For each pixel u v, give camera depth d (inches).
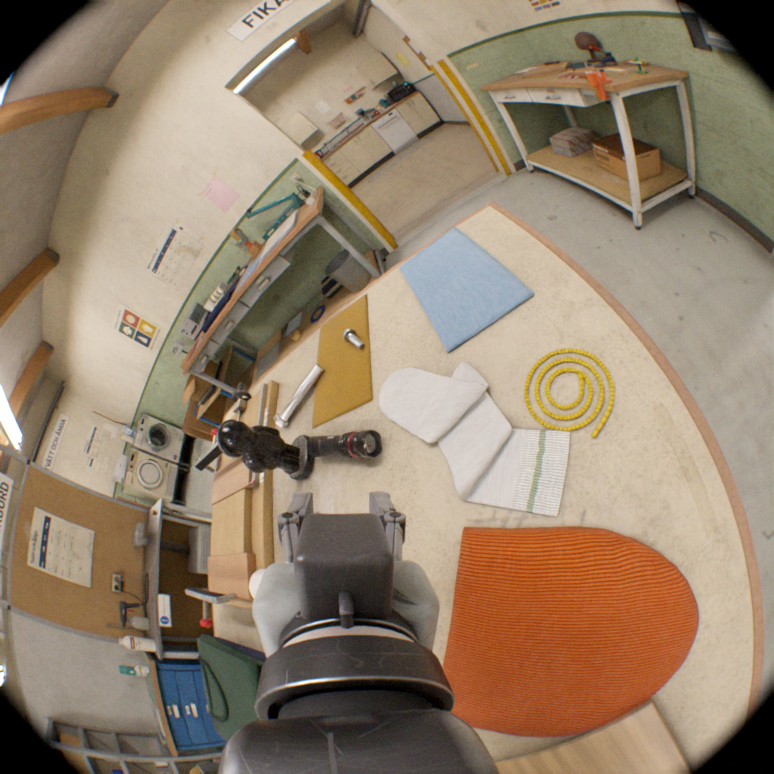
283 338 103.22
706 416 22.17
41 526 26.97
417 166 125.31
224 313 69.14
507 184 70.76
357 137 150.25
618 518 6.08
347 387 16.83
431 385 12.91
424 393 13.00
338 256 79.27
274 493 17.41
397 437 13.04
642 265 35.81
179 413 144.26
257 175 62.59
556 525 7.33
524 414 9.69
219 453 18.80
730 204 16.99
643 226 36.85
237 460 19.66
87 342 85.64
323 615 1.99
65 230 44.05
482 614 6.99
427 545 9.83
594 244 44.54
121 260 66.34
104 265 64.10
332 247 88.89
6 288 26.06
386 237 89.07
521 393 10.10
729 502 3.43
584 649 4.43
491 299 12.65
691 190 25.76
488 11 22.06
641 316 34.18
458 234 16.46
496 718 4.39
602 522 6.38
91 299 71.39
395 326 16.56
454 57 38.48
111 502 51.25
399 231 97.87
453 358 12.90
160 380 119.70
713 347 23.16
